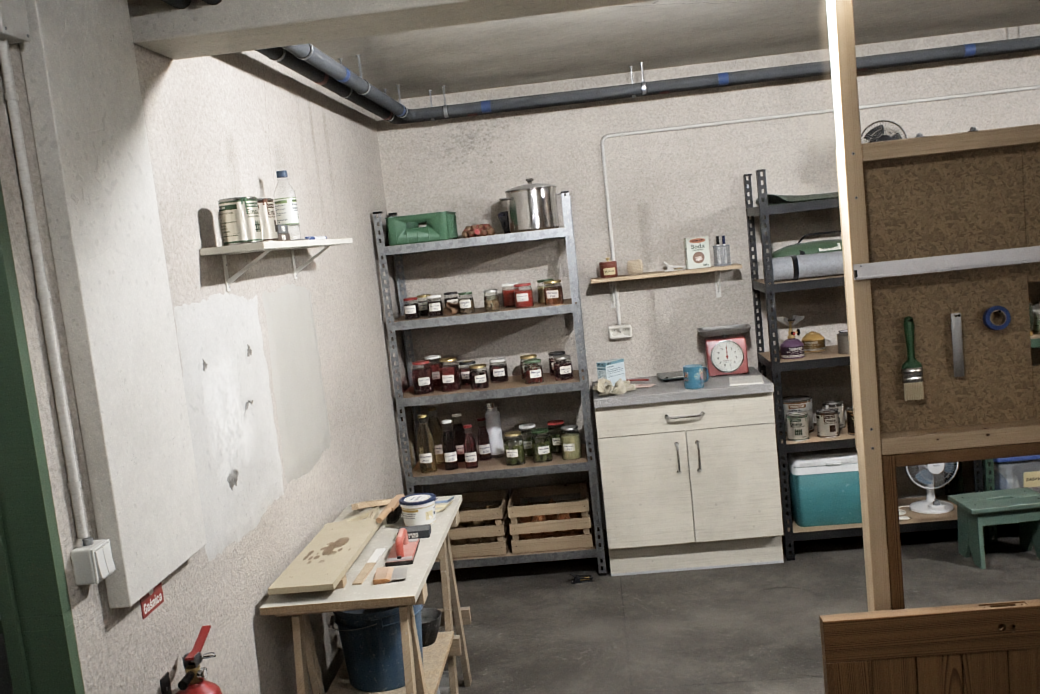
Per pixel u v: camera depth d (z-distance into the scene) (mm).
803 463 4644
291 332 3218
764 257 4472
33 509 1738
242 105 2974
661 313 4960
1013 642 2342
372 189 4698
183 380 2363
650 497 4555
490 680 3715
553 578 4733
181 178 2468
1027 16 4433
